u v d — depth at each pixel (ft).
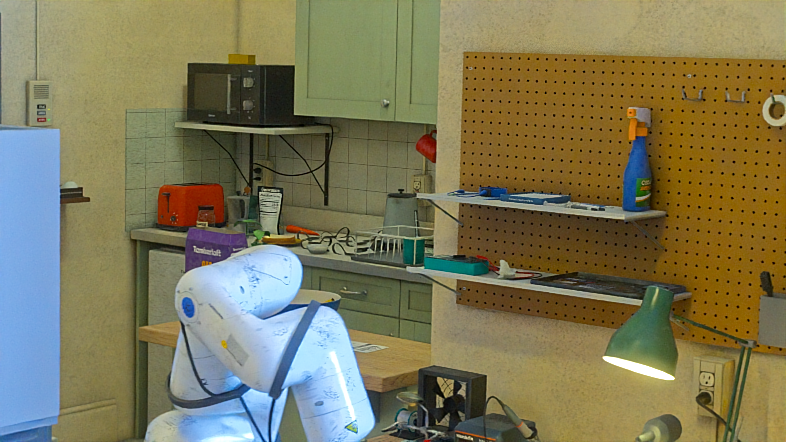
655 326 9.385
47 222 12.279
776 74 10.249
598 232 11.241
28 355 12.253
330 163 21.453
